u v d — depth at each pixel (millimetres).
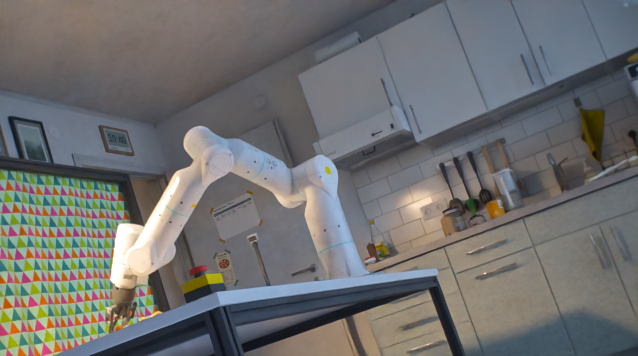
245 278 5006
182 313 1647
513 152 4437
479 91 4202
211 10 4091
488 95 4182
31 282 3163
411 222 4685
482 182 4510
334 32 4911
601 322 3710
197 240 5158
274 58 4999
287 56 5037
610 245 3695
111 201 3895
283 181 2650
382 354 4166
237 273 5030
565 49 4018
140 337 1701
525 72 4102
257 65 5021
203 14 4105
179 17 4052
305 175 2651
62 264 3391
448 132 4361
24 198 3314
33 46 3854
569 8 4011
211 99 5284
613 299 3688
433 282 3240
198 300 1632
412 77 4358
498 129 4475
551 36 4048
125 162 4974
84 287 3447
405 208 4702
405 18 4717
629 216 3661
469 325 3972
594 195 3726
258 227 4968
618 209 3681
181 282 5246
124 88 4697
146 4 3813
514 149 4435
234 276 5038
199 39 4379
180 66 4650
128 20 3909
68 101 4618
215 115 5271
